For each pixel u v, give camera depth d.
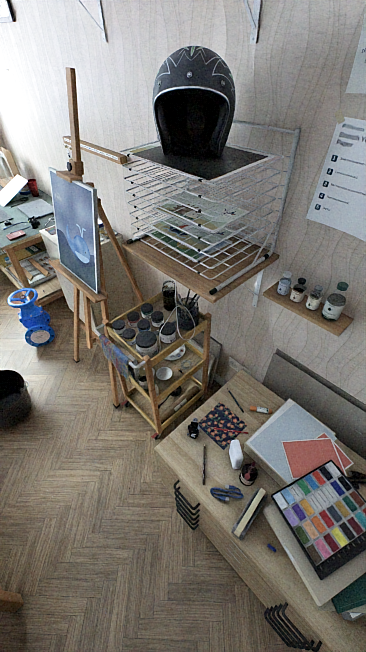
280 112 0.954
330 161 0.917
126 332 1.445
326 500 1.037
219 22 0.953
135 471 1.732
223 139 0.912
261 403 1.451
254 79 0.961
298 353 1.429
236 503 1.153
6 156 2.776
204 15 0.975
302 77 0.863
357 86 0.781
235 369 1.893
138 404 1.942
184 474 1.232
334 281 1.108
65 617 1.311
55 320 2.646
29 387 2.158
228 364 1.925
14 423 1.941
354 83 0.783
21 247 2.206
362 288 1.044
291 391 1.531
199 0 0.964
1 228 2.270
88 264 1.482
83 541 1.503
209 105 0.982
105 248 2.029
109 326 1.517
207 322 1.530
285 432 1.273
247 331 1.629
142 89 1.321
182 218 1.072
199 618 1.297
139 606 1.329
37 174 2.716
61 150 2.153
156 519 1.561
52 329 2.387
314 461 1.185
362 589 0.914
